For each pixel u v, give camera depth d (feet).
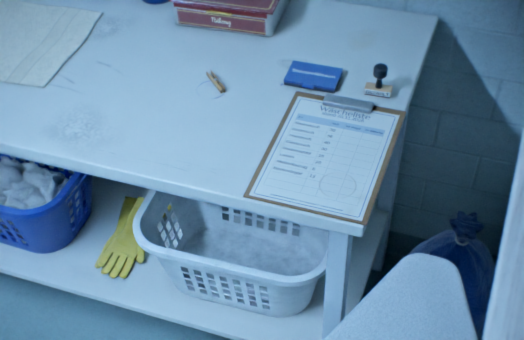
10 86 5.251
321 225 4.330
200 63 5.301
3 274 7.885
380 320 3.801
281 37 5.451
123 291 6.489
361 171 4.485
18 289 7.742
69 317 7.472
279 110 4.917
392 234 7.562
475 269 6.235
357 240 6.716
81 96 5.132
